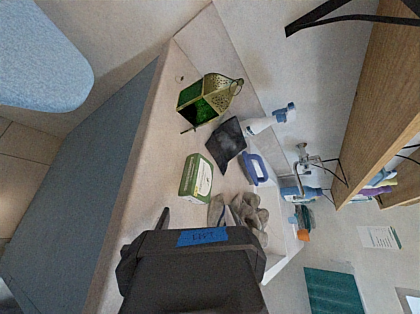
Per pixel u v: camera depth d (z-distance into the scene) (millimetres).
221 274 97
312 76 456
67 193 398
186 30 347
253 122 523
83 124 633
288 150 886
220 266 102
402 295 1474
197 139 365
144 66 440
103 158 346
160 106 283
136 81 432
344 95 517
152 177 237
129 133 315
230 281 93
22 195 668
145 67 434
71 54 195
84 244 245
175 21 342
